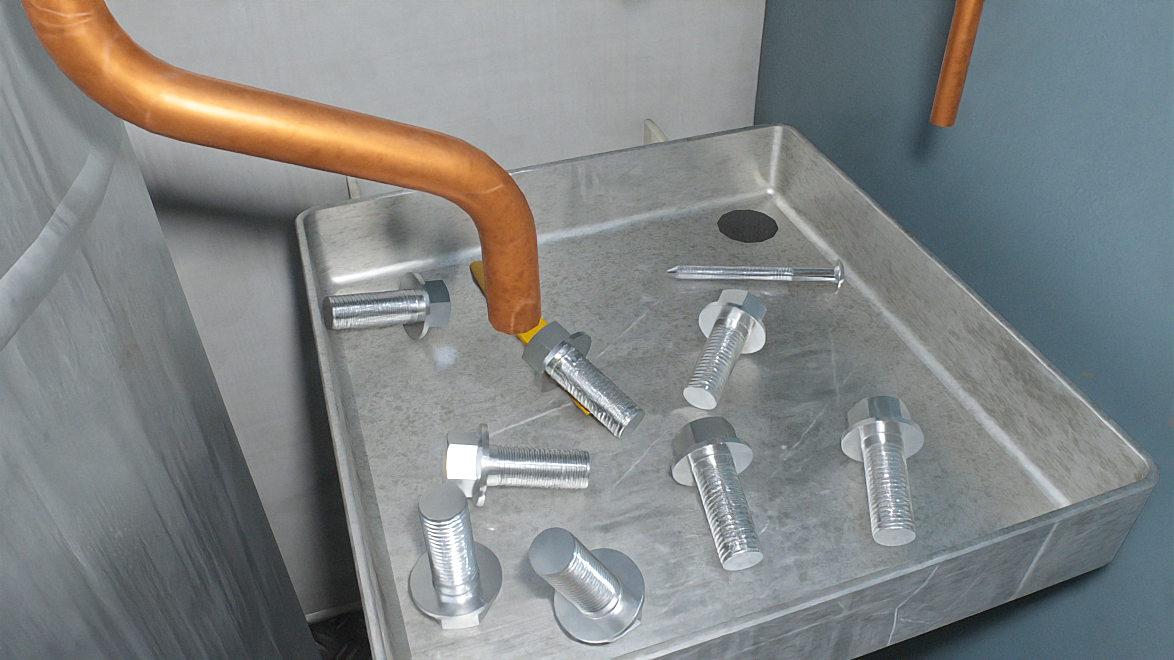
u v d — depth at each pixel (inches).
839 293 18.18
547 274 18.82
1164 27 12.46
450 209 18.59
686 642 10.37
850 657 11.99
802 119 22.60
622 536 13.72
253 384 25.60
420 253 18.99
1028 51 15.02
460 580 12.06
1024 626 18.43
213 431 12.59
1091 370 15.25
